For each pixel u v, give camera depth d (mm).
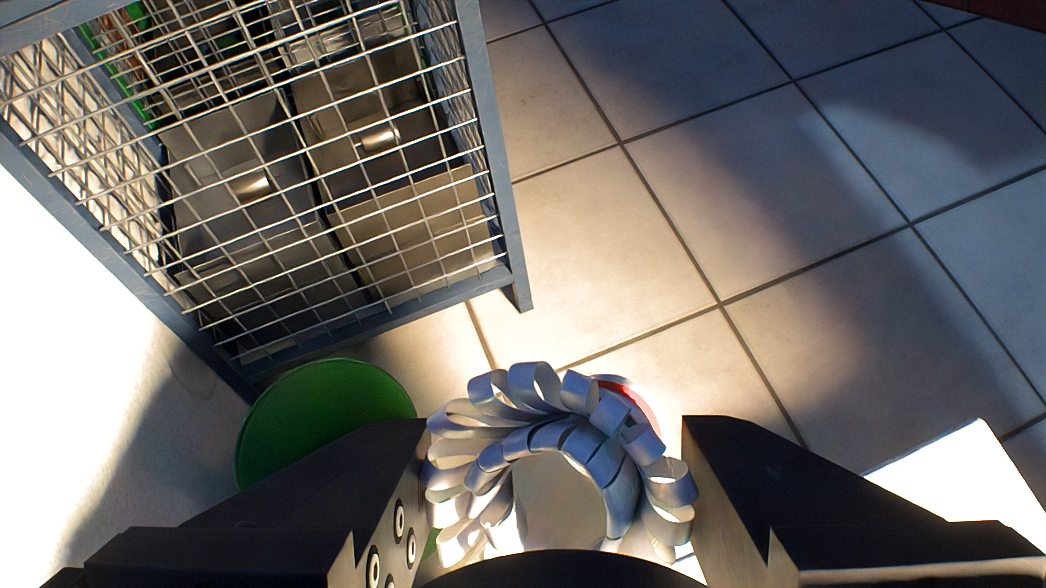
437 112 1205
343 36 1184
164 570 93
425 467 158
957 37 1525
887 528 99
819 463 141
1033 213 1287
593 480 144
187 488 850
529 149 1481
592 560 76
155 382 876
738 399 1178
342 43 1195
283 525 120
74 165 722
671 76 1543
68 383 673
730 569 125
